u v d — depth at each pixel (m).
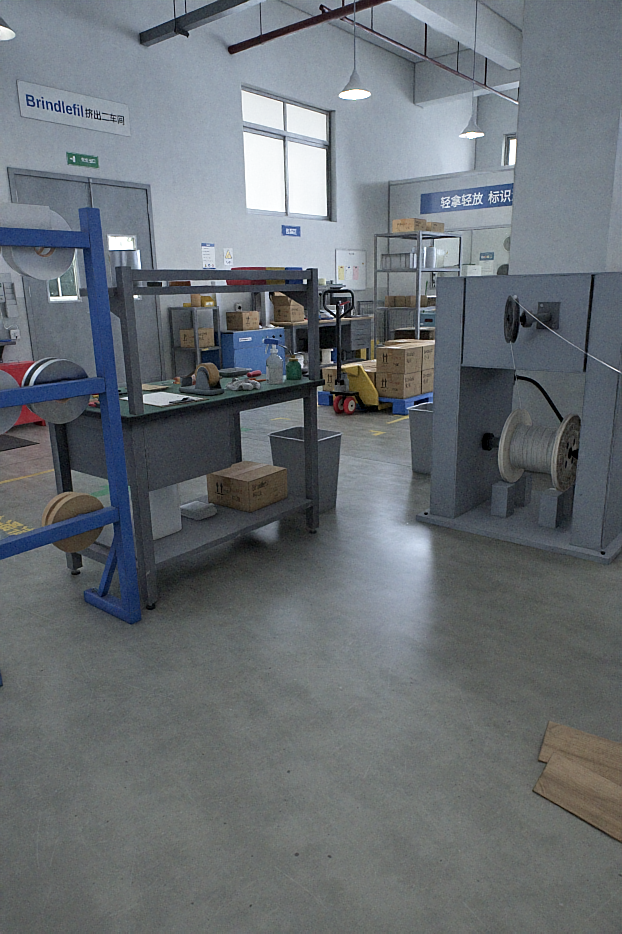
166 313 7.613
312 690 2.081
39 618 2.580
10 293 6.169
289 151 8.929
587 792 1.592
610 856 1.458
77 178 6.510
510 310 2.813
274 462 3.716
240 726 1.918
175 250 7.572
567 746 1.752
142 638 2.415
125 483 2.390
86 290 2.379
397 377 6.416
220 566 3.025
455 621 2.486
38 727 1.933
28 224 2.021
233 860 1.469
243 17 7.805
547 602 2.617
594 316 2.808
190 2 7.209
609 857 1.456
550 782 1.642
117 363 7.210
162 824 1.573
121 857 1.484
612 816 1.533
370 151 10.099
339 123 9.439
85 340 6.867
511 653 2.264
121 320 2.311
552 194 3.993
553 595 2.674
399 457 4.861
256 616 2.557
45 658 2.297
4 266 6.107
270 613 2.579
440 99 10.556
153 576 2.599
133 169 6.988
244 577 2.904
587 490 2.994
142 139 7.016
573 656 2.237
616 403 2.840
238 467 3.367
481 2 8.390
